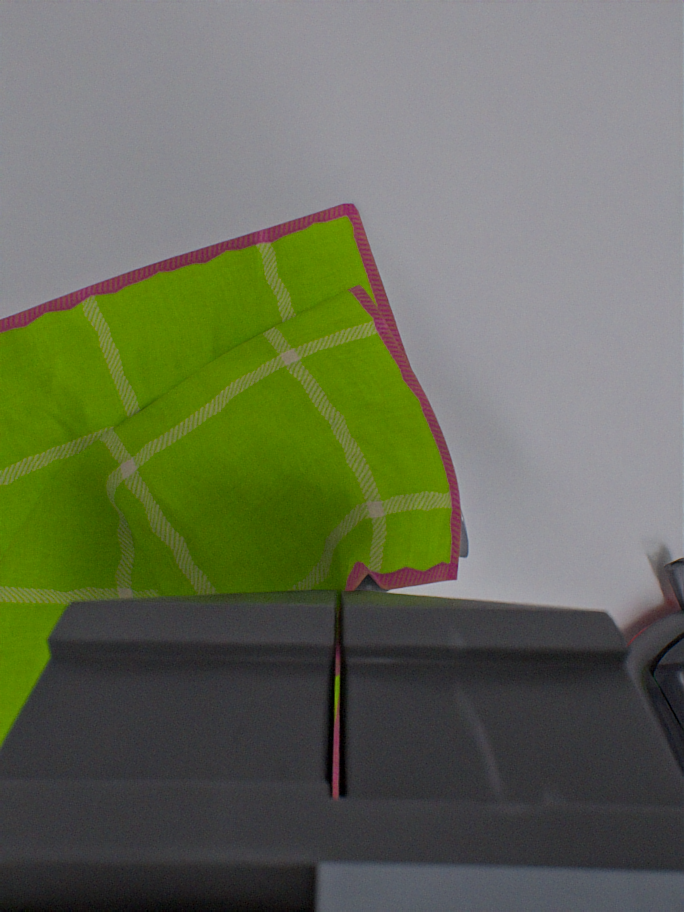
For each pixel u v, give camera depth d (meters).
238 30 0.185
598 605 0.204
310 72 0.188
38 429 0.187
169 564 0.158
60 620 0.057
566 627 0.057
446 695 0.052
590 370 0.199
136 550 0.188
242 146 0.188
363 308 0.180
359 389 0.168
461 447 0.198
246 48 0.186
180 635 0.055
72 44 0.183
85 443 0.189
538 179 0.194
